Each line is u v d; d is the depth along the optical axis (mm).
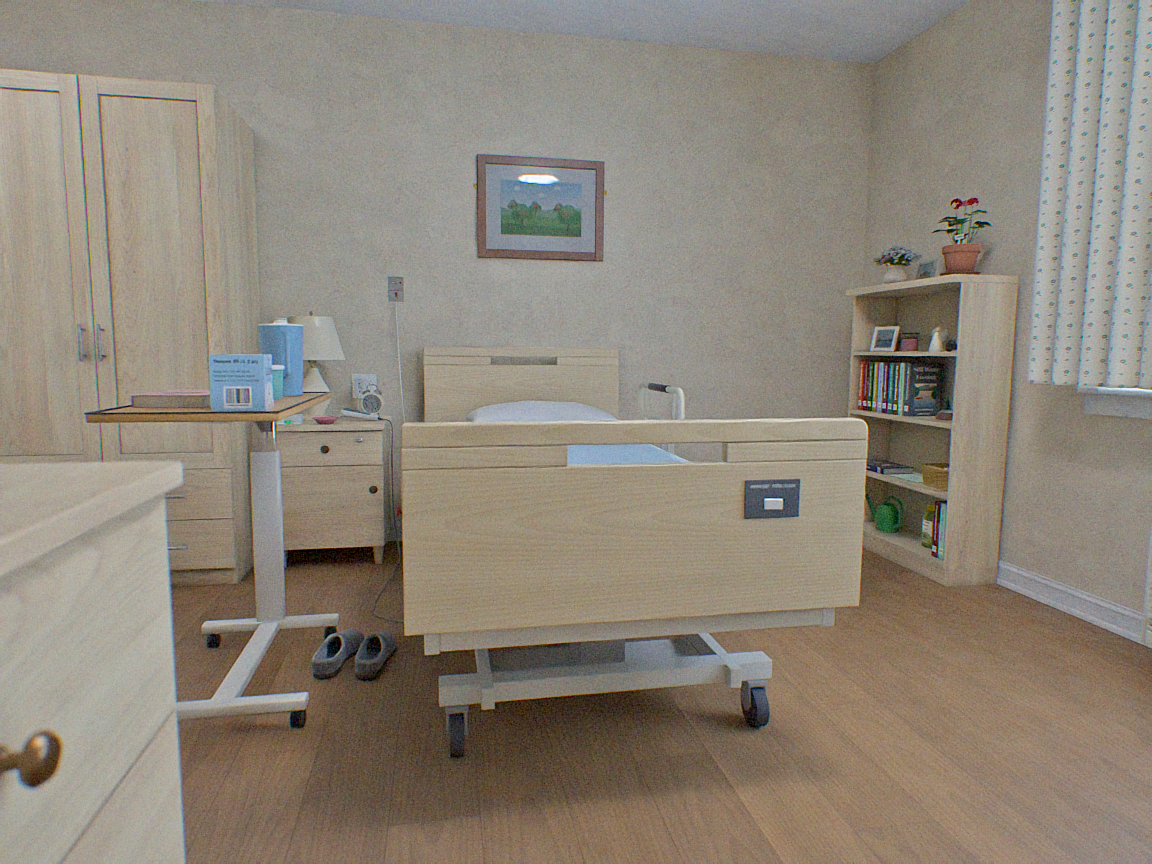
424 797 1511
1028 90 2783
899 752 1696
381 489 3082
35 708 489
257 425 2189
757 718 1766
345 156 3320
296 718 1766
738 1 3108
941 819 1453
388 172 3363
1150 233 2119
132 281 2676
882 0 3089
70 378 2671
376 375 3446
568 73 3471
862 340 3529
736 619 1515
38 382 2652
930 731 1792
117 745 612
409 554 1334
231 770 1603
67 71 3072
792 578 1491
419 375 3489
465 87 3388
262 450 2199
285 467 2997
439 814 1456
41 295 2624
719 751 1694
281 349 2093
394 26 3300
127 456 2730
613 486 1395
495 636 1418
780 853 1351
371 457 3059
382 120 3334
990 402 2852
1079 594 2579
